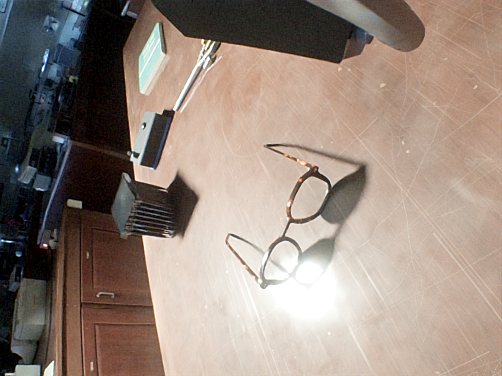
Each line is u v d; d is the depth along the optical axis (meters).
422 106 0.291
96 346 1.485
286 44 0.137
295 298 0.363
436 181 0.268
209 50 0.651
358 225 0.320
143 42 1.187
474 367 0.214
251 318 0.411
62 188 2.635
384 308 0.281
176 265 0.595
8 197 9.035
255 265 0.427
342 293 0.318
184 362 0.511
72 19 6.576
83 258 1.781
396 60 0.322
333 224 0.344
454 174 0.257
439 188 0.265
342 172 0.349
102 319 1.597
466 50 0.265
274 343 0.372
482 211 0.235
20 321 1.651
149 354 1.610
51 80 7.238
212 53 0.671
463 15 0.271
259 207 0.445
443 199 0.260
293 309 0.362
